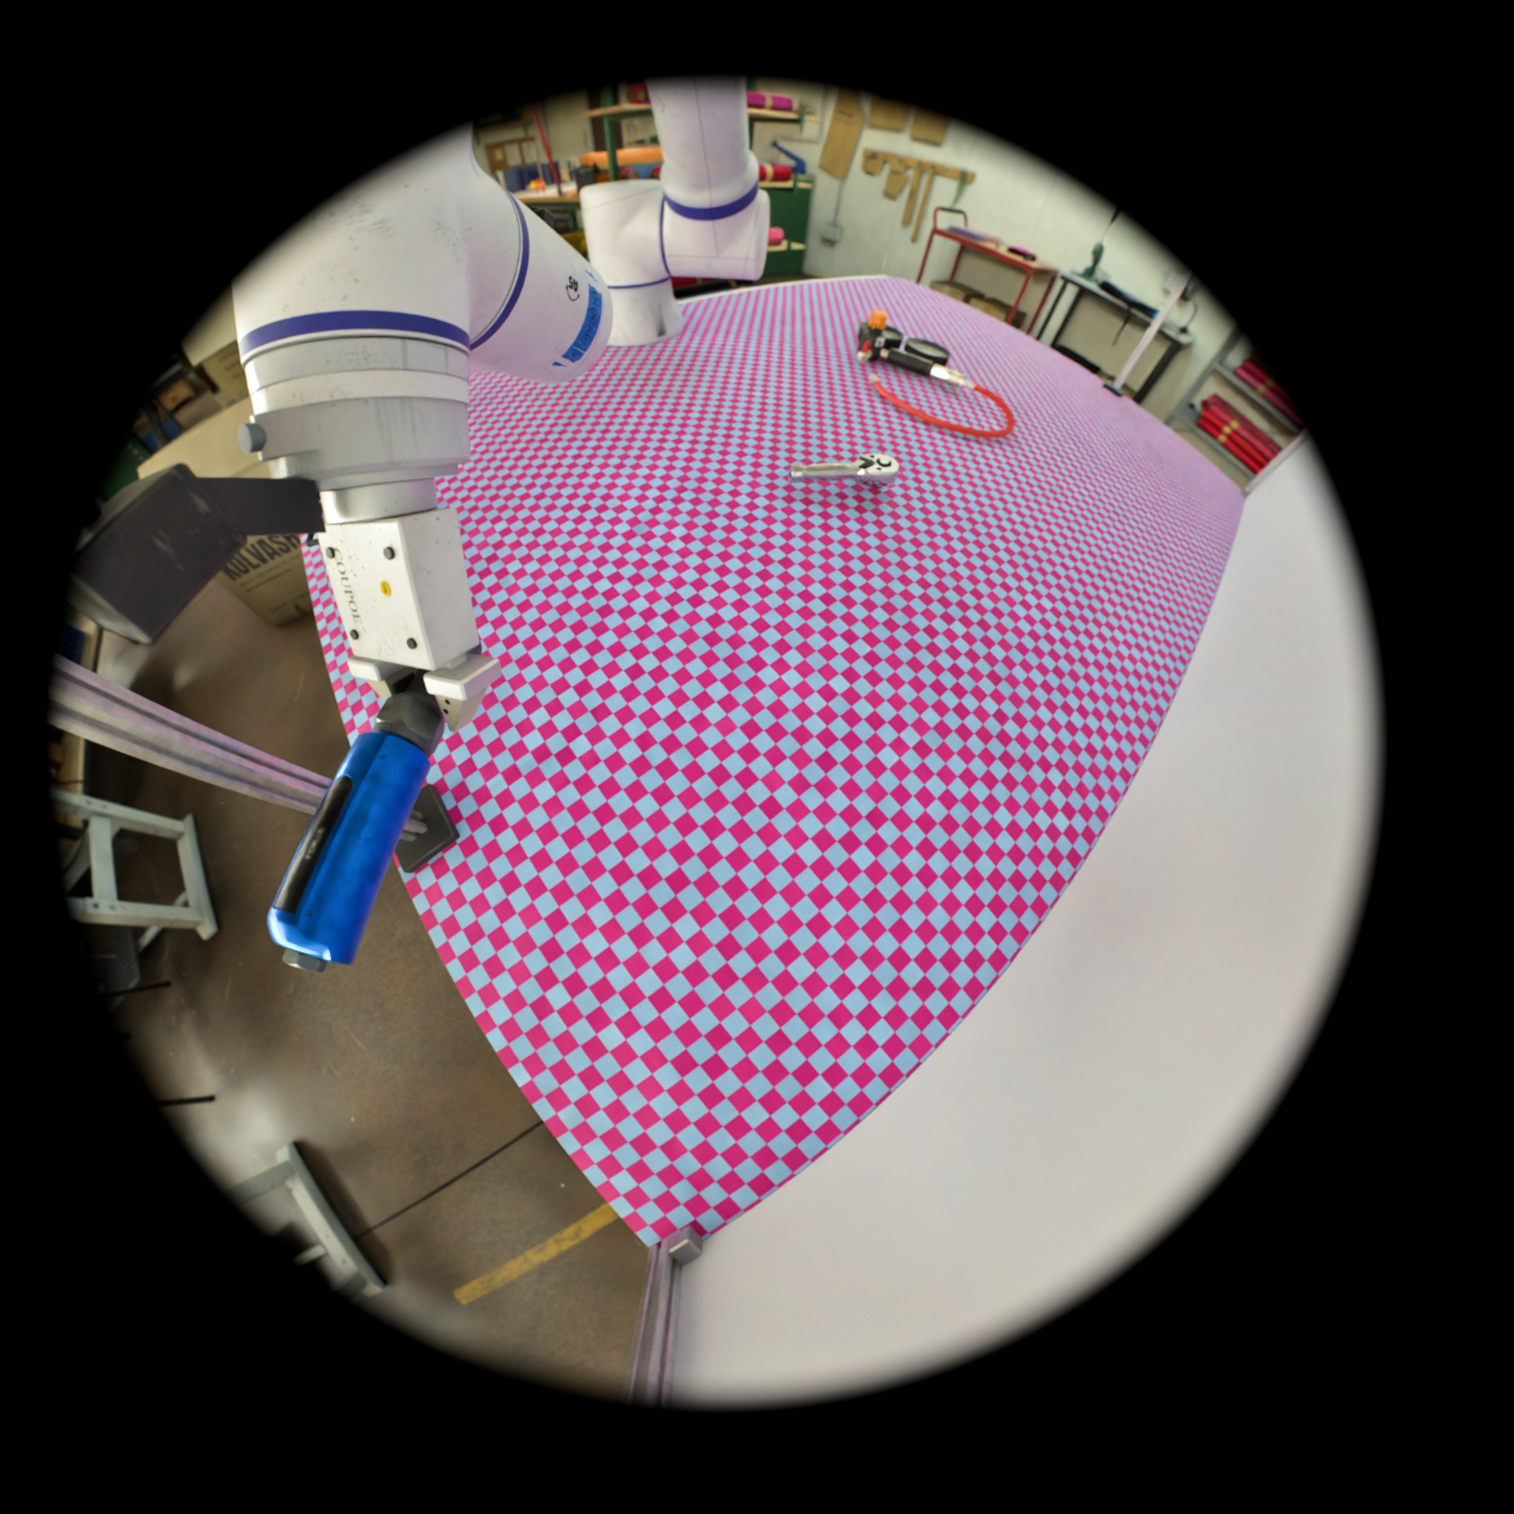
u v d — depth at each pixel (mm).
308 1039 861
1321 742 159
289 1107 776
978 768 368
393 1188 730
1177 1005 146
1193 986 146
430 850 321
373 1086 836
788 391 607
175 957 889
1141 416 729
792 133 2007
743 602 430
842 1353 100
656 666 401
